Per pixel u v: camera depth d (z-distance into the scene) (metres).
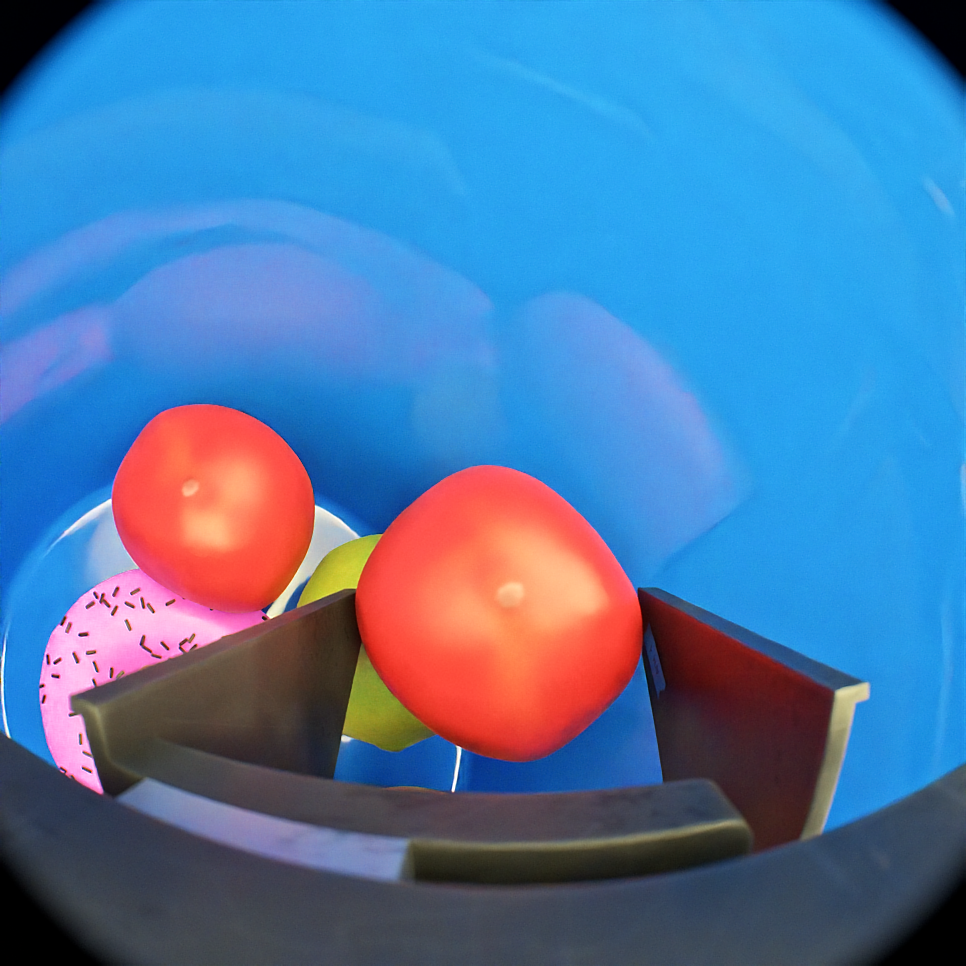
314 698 0.074
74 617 0.109
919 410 0.055
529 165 0.066
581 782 0.132
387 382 0.122
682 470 0.095
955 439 0.051
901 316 0.052
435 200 0.075
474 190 0.072
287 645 0.066
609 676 0.081
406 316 0.101
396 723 0.119
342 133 0.062
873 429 0.063
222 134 0.057
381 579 0.084
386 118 0.060
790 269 0.060
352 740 0.170
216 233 0.077
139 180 0.058
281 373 0.124
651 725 0.115
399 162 0.068
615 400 0.096
